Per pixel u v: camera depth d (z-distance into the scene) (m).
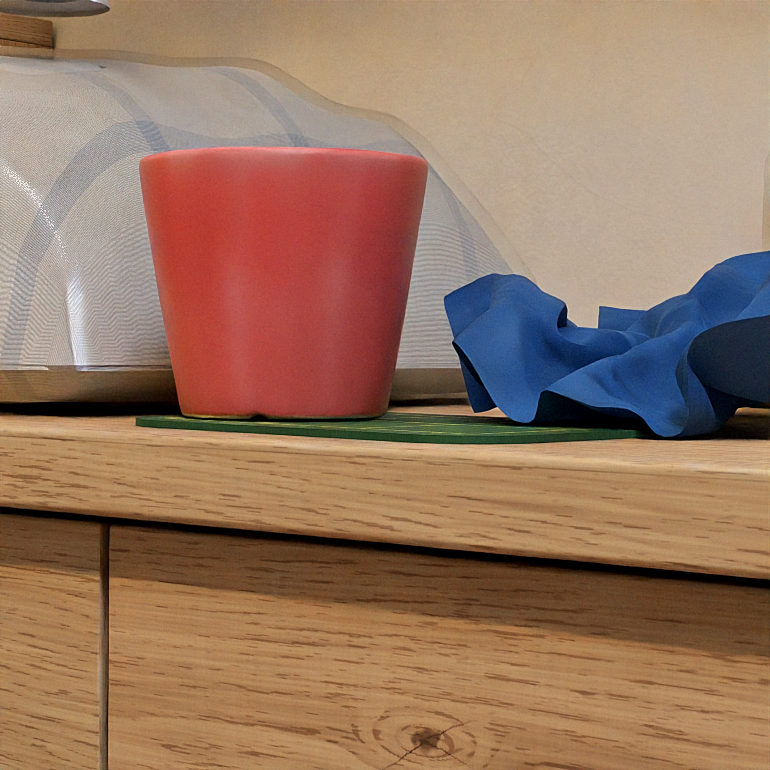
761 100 1.079
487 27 1.198
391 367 0.713
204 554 0.657
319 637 0.624
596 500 0.541
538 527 0.554
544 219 1.173
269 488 0.620
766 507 0.508
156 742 0.673
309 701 0.628
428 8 1.228
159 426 0.692
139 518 0.660
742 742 0.527
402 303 0.710
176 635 0.666
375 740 0.610
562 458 0.549
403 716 0.603
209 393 0.694
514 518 0.559
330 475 0.604
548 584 0.567
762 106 1.079
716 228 1.098
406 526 0.584
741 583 0.534
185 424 0.682
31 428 0.695
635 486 0.533
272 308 0.678
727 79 1.092
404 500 0.585
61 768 0.705
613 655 0.553
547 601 0.568
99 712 0.692
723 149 1.095
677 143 1.113
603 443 0.617
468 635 0.586
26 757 0.717
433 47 1.225
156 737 0.673
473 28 1.205
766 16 1.076
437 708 0.594
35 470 0.692
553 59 1.167
